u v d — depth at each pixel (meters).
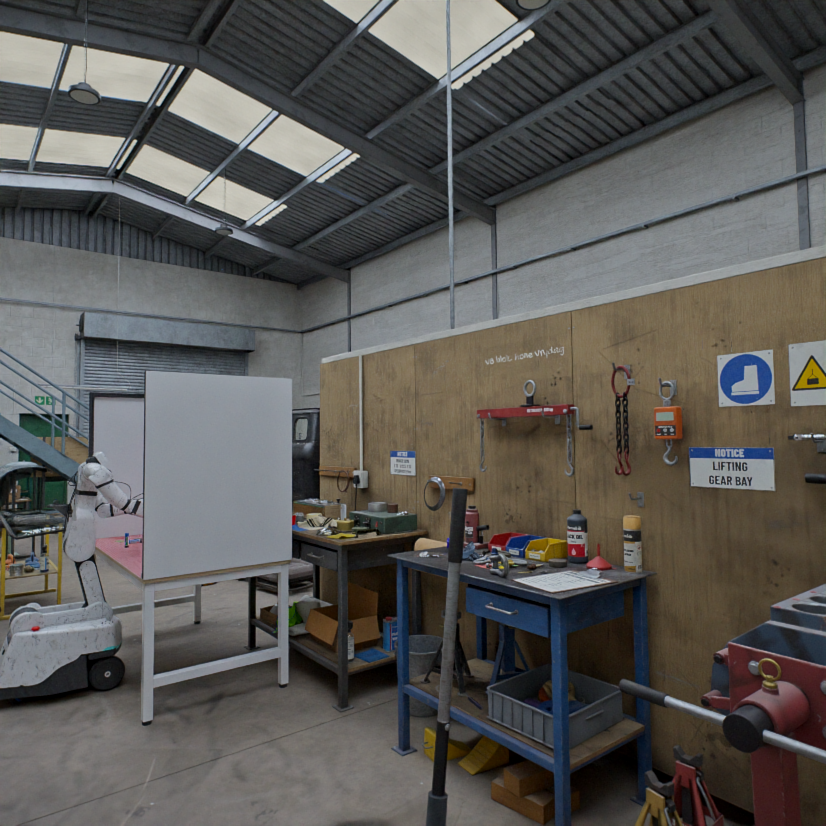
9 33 7.052
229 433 3.339
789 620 1.372
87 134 9.812
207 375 3.281
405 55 7.550
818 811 1.959
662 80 7.355
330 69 7.914
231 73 7.815
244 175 10.927
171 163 10.847
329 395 4.515
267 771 2.598
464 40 7.187
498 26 6.871
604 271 8.852
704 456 2.278
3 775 2.588
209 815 2.297
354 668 3.243
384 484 3.926
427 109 8.458
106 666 3.456
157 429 3.112
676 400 2.372
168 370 14.069
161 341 13.580
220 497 3.292
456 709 2.507
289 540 3.523
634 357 2.521
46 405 12.616
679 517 2.351
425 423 3.606
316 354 15.685
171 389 3.164
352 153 9.489
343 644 3.207
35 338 12.551
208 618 4.852
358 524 3.646
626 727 2.333
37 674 3.274
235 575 3.337
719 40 6.686
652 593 2.433
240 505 3.357
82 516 3.566
